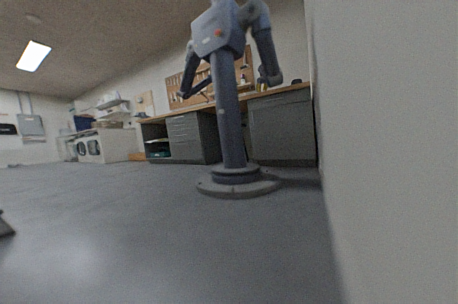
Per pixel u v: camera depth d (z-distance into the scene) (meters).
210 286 0.290
